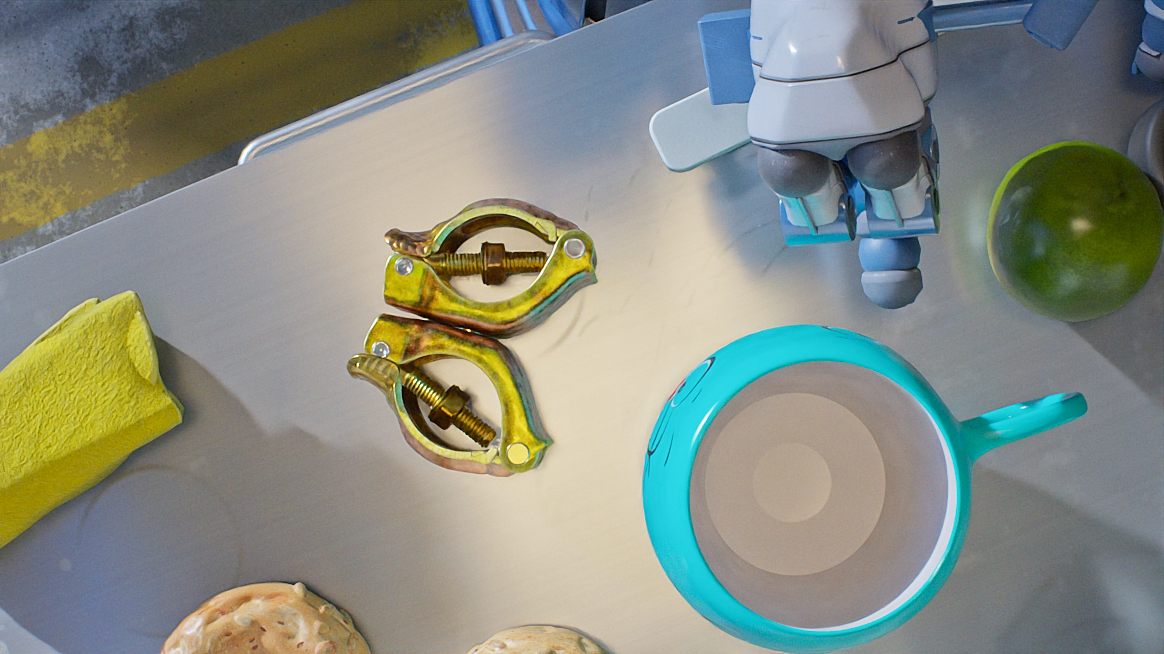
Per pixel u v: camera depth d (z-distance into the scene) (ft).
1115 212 1.945
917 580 1.869
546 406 2.179
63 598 2.172
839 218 1.798
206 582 2.171
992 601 2.159
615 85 2.200
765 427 2.140
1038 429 1.876
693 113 2.177
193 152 5.182
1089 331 2.176
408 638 2.165
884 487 2.111
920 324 2.179
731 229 2.188
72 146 5.188
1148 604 2.156
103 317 2.075
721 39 1.814
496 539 2.171
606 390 2.179
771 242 2.187
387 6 5.200
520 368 2.079
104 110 5.193
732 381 1.832
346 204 2.196
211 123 5.186
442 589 2.168
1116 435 2.169
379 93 2.468
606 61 2.202
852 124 1.650
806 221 1.786
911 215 1.765
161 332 2.189
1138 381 2.172
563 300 2.120
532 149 2.197
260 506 2.176
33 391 2.057
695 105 2.178
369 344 2.039
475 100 2.201
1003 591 2.160
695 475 2.041
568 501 2.172
